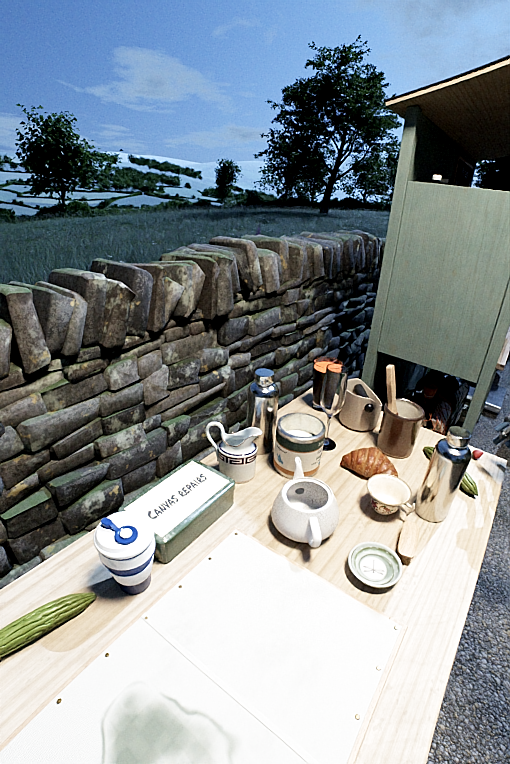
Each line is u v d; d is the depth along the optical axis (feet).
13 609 1.704
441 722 3.336
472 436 8.060
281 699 1.421
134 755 1.220
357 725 1.349
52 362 3.681
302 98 86.036
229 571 1.971
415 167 4.417
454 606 1.894
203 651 1.576
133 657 1.521
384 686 1.535
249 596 1.845
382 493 2.610
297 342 7.391
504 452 7.570
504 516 5.907
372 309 9.938
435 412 5.709
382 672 1.531
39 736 1.247
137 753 1.226
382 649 1.624
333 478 2.809
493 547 5.322
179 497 2.256
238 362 6.027
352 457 2.861
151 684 1.432
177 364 5.077
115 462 4.488
